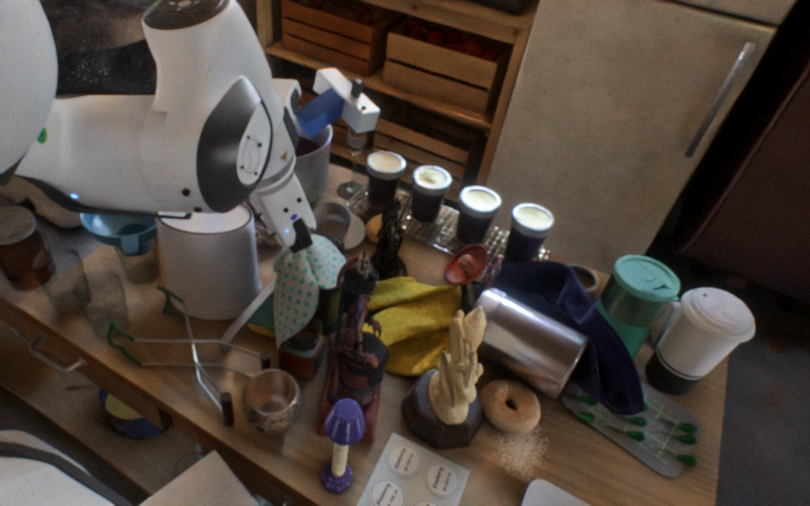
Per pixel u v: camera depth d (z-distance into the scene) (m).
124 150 0.413
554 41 1.675
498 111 2.129
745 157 1.611
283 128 0.533
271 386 0.786
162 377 0.816
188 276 0.839
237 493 0.696
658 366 0.848
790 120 1.423
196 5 0.423
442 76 2.311
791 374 1.986
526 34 1.915
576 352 0.774
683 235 1.987
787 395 1.917
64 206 0.453
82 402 1.470
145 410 0.896
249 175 0.443
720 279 2.332
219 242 0.793
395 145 2.537
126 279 0.952
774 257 1.641
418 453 0.755
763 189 1.546
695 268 2.360
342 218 1.064
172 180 0.411
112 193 0.433
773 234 1.598
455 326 0.682
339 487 0.704
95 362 0.846
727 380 1.946
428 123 2.745
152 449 1.389
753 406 1.873
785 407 1.879
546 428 0.799
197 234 0.781
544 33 1.677
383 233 0.910
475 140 2.654
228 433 0.759
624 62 1.608
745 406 1.871
